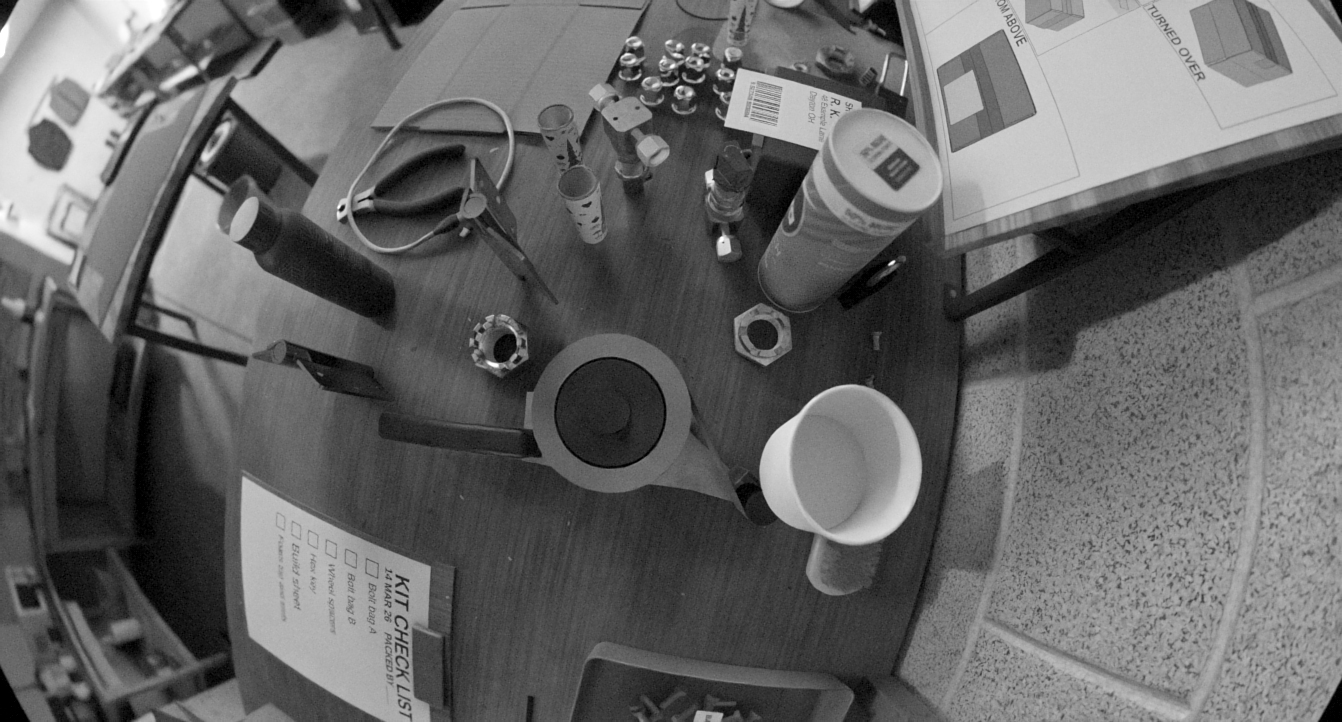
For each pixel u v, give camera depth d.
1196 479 0.094
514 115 0.380
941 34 0.233
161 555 0.947
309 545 0.288
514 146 0.372
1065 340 0.225
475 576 0.298
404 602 0.285
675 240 0.361
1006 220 0.177
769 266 0.318
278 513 0.292
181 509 1.030
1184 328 0.118
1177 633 0.068
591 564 0.305
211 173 0.985
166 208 0.514
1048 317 0.247
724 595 0.302
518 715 0.270
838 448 0.280
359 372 0.301
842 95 0.315
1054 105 0.145
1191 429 0.105
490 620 0.290
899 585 0.304
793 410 0.334
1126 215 0.146
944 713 0.210
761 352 0.324
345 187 0.370
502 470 0.318
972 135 0.203
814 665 0.289
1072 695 0.113
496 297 0.347
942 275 0.363
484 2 0.428
